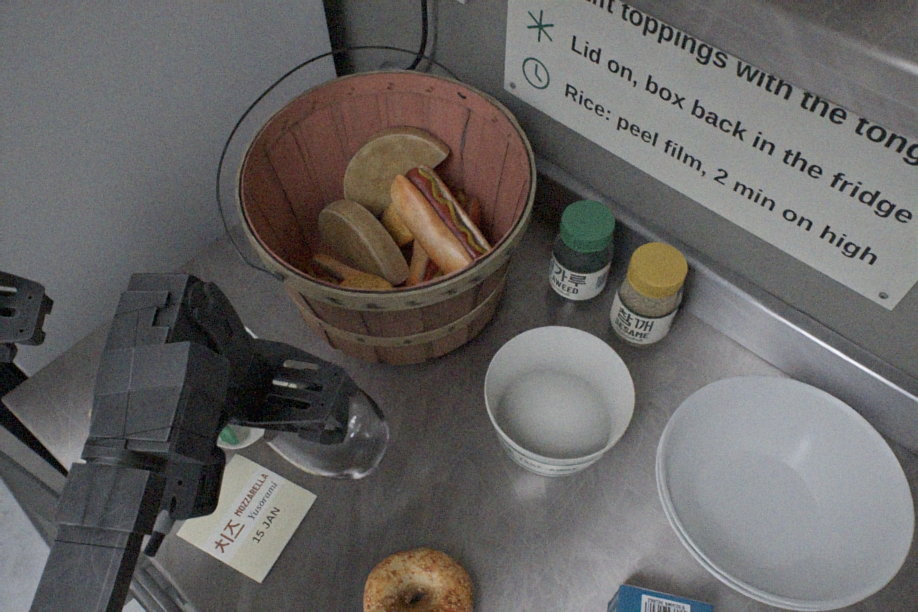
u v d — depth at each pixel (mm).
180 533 746
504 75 857
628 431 797
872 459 700
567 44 762
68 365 850
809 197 686
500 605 709
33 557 788
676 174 775
